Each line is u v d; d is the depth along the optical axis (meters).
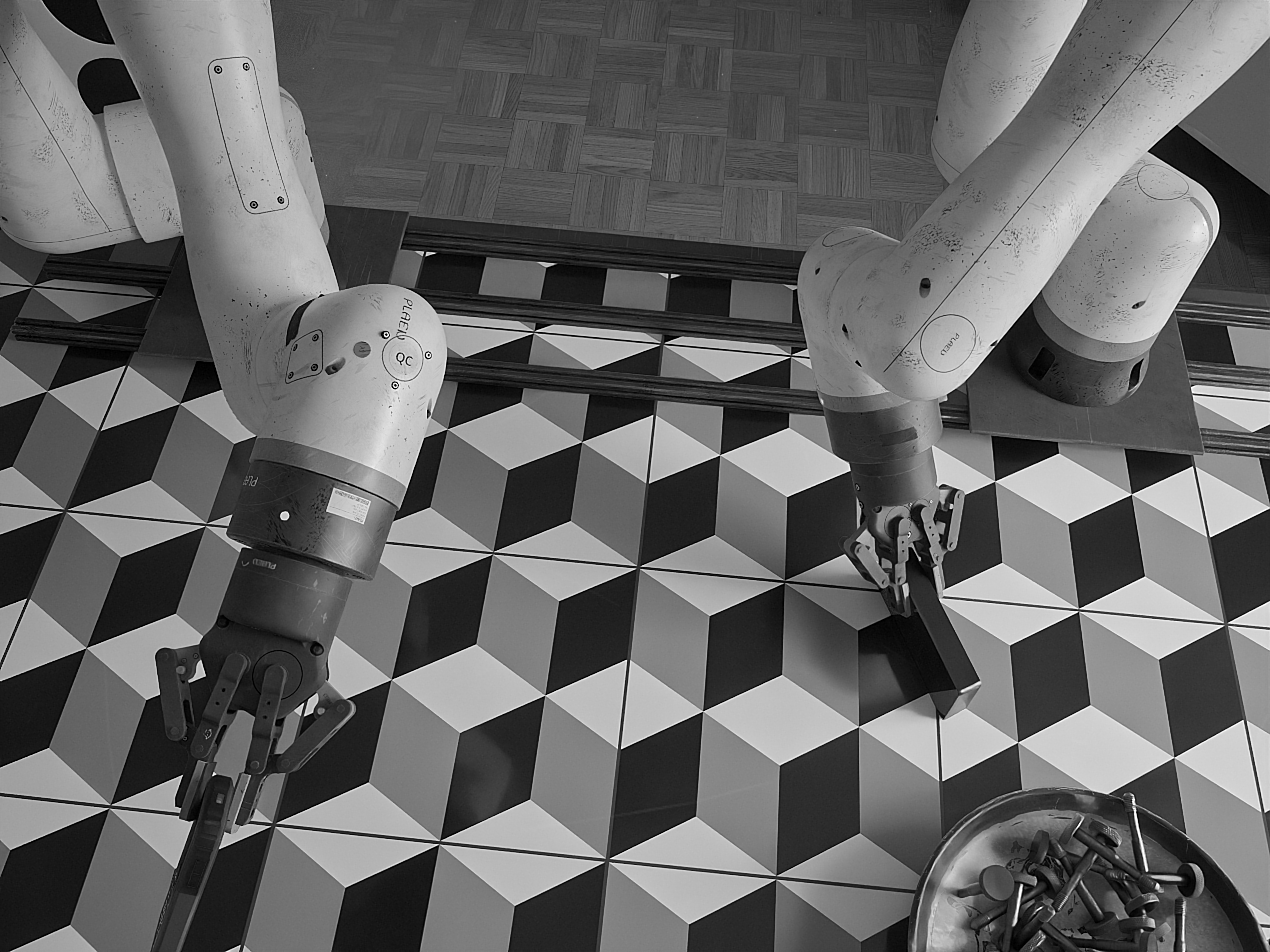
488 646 1.150
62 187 1.097
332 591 0.772
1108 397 1.293
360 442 0.766
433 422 1.296
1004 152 0.858
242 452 1.267
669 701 1.125
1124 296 1.175
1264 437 1.295
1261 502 1.272
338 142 2.642
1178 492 1.276
